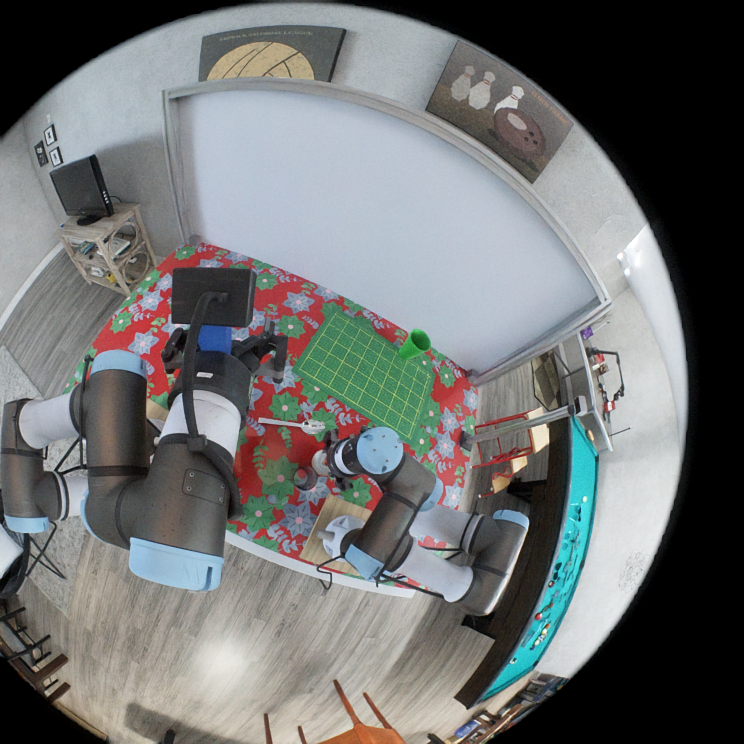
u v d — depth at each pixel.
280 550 0.537
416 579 0.245
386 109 0.207
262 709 0.709
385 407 0.704
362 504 0.605
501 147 0.265
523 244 0.323
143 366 0.205
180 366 0.237
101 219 0.968
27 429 0.155
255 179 0.508
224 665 0.879
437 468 0.671
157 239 1.459
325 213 0.550
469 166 0.254
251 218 0.650
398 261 0.591
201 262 0.782
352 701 0.801
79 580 0.872
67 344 1.393
